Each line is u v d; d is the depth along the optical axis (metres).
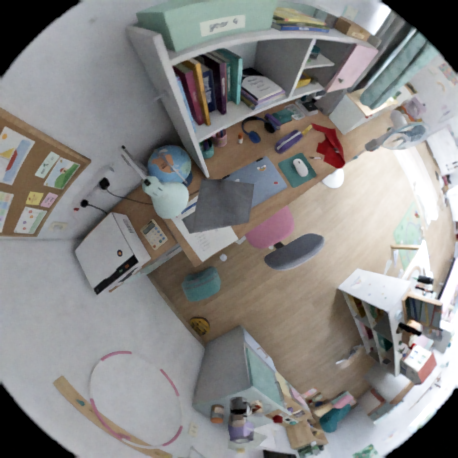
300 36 0.203
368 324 1.226
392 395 0.694
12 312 0.190
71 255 0.755
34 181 0.311
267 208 0.870
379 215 1.612
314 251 0.798
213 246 0.861
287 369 1.545
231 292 1.585
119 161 0.647
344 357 1.543
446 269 1.570
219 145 0.861
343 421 1.210
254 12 0.129
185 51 0.188
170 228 0.867
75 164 0.442
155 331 1.078
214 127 0.519
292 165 0.876
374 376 1.314
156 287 1.523
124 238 0.744
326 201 1.617
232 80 0.414
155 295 1.431
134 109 0.451
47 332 0.329
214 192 0.871
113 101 0.357
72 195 0.567
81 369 0.363
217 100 0.462
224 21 0.145
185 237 0.864
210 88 0.403
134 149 0.651
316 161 0.880
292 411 1.009
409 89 0.955
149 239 0.889
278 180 0.853
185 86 0.340
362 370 1.523
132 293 1.148
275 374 1.231
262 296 1.583
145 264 0.899
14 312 0.202
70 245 0.784
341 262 1.593
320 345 1.556
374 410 0.926
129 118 0.474
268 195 0.850
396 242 1.596
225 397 0.690
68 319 0.494
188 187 0.874
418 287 0.925
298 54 0.305
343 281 1.585
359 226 1.607
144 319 1.068
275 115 0.853
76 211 0.633
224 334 1.553
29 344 0.194
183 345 1.240
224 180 0.851
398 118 0.526
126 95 0.371
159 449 0.225
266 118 0.878
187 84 0.320
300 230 1.606
